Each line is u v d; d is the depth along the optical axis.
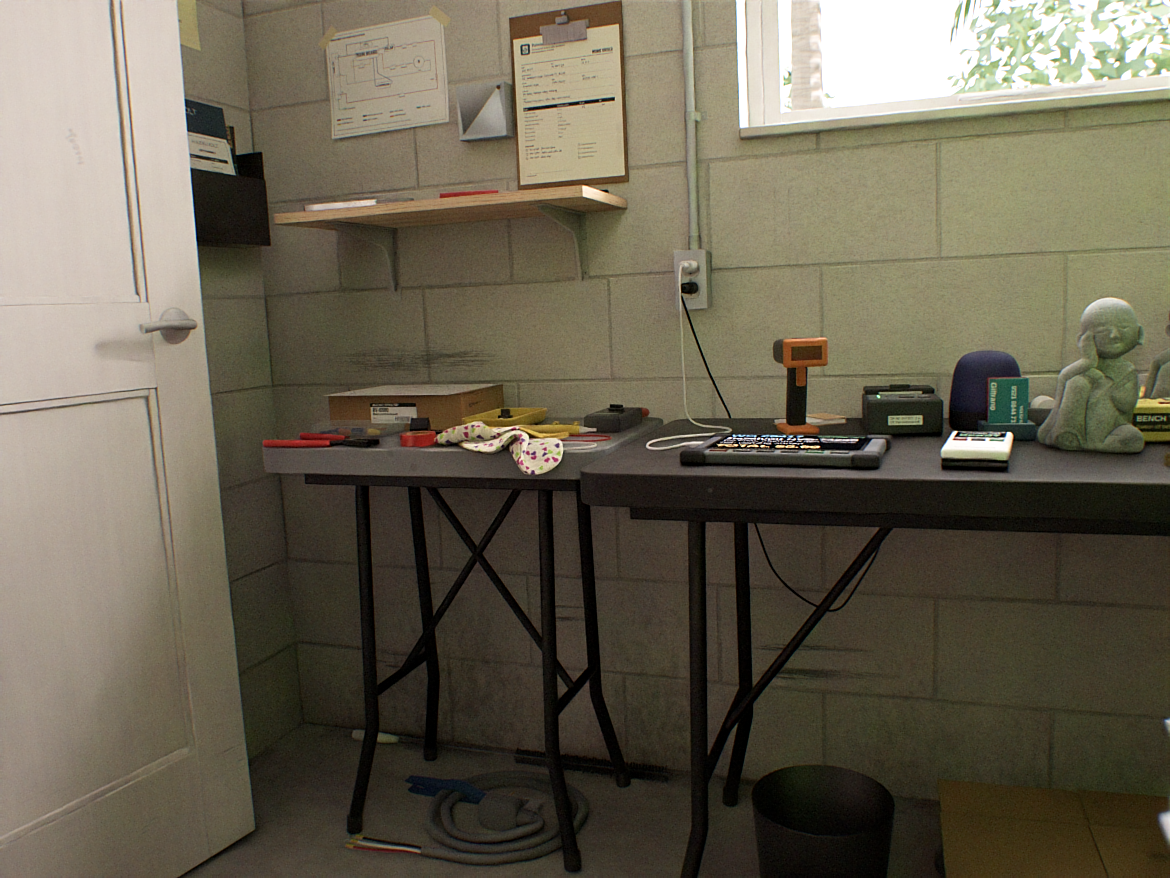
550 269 1.866
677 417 1.822
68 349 1.402
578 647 1.962
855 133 1.641
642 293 1.810
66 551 1.418
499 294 1.910
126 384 1.490
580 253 1.829
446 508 1.751
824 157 1.664
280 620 2.156
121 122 1.477
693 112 1.709
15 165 1.332
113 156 1.467
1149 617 1.590
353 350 2.043
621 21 1.742
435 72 1.887
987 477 1.085
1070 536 1.616
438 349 1.973
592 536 1.916
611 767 1.923
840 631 1.774
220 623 1.662
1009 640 1.673
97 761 1.469
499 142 1.864
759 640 1.829
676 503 1.200
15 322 1.331
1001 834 1.408
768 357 1.747
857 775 1.392
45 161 1.371
